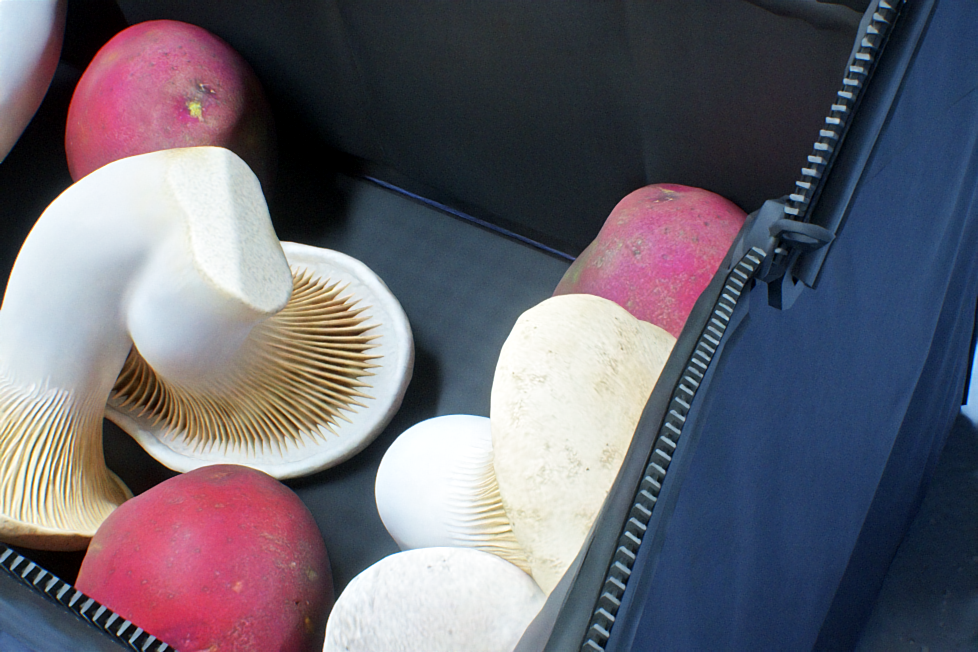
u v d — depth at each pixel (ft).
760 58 1.263
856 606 1.358
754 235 0.790
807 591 1.176
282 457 1.546
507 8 1.395
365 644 1.118
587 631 0.632
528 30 1.402
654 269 1.329
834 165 0.802
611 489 0.744
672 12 1.285
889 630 1.405
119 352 1.454
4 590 0.719
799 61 1.244
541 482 1.019
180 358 1.381
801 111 1.283
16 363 1.437
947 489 1.478
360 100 1.669
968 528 1.452
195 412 1.542
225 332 1.335
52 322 1.398
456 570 1.103
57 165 1.891
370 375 1.559
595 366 1.060
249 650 1.261
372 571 1.131
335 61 1.630
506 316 1.655
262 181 1.644
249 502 1.327
